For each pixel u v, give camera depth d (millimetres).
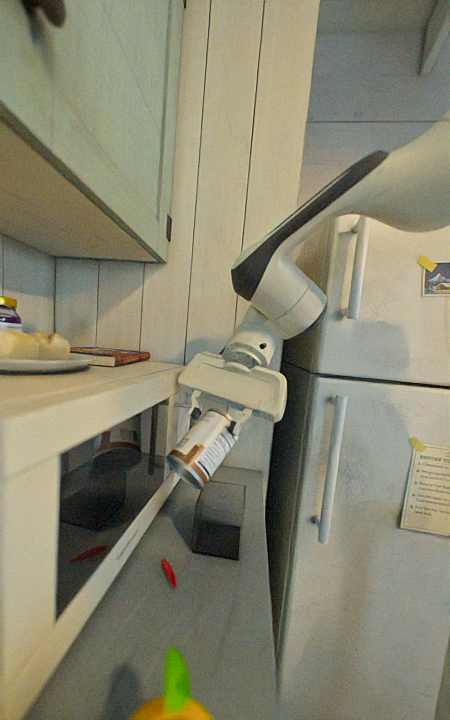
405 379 571
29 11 235
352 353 577
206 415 429
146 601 312
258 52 591
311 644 646
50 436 199
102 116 363
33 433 184
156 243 572
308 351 698
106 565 300
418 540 595
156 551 387
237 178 619
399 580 608
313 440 603
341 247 561
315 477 610
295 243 363
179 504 502
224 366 456
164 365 560
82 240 536
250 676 250
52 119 273
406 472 586
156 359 678
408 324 559
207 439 390
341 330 576
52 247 600
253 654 268
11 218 457
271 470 1268
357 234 510
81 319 692
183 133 624
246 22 588
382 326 565
